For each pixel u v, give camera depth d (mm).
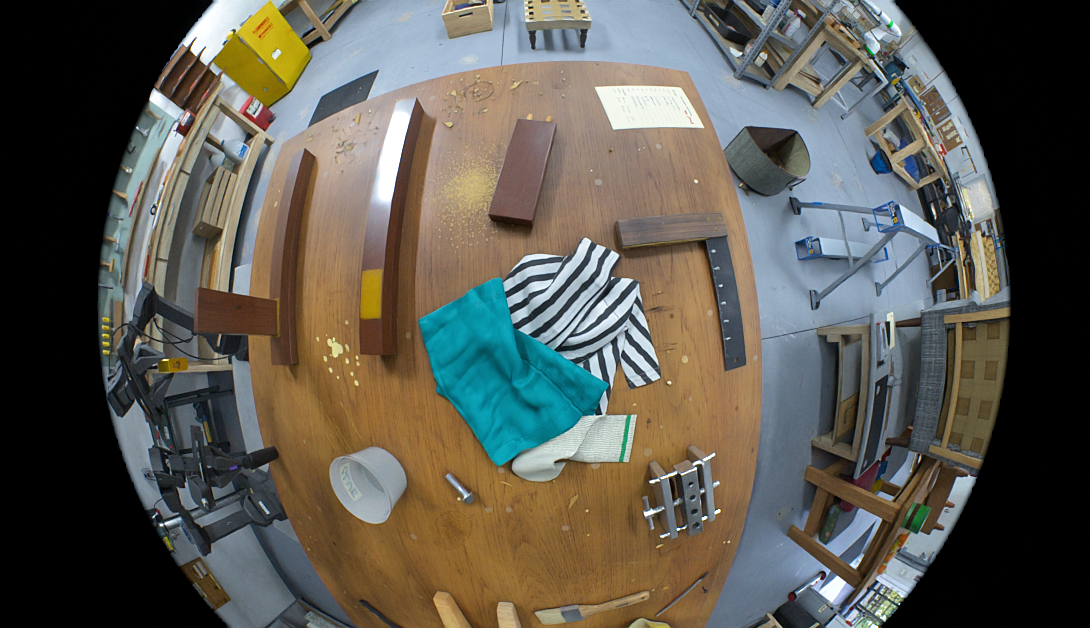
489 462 340
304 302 360
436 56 1276
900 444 491
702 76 1260
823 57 1443
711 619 909
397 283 360
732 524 325
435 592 310
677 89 396
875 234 1176
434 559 320
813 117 1266
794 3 536
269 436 335
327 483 330
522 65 401
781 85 1205
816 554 647
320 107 1255
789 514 1002
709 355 353
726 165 381
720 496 332
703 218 354
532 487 337
